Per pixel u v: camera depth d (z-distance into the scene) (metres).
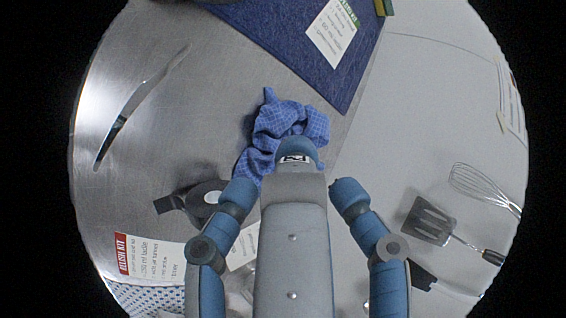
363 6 0.368
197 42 0.200
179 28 0.175
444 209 0.329
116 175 0.177
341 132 0.479
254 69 0.273
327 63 0.361
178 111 0.220
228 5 0.198
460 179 0.317
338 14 0.328
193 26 0.186
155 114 0.199
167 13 0.151
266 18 0.244
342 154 0.507
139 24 0.130
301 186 0.066
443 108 0.360
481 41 0.261
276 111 0.292
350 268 0.432
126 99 0.163
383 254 0.096
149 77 0.176
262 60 0.275
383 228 0.110
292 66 0.310
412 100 0.411
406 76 0.425
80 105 0.099
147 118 0.193
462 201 0.305
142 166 0.205
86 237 0.122
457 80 0.336
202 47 0.208
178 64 0.196
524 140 0.170
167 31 0.165
